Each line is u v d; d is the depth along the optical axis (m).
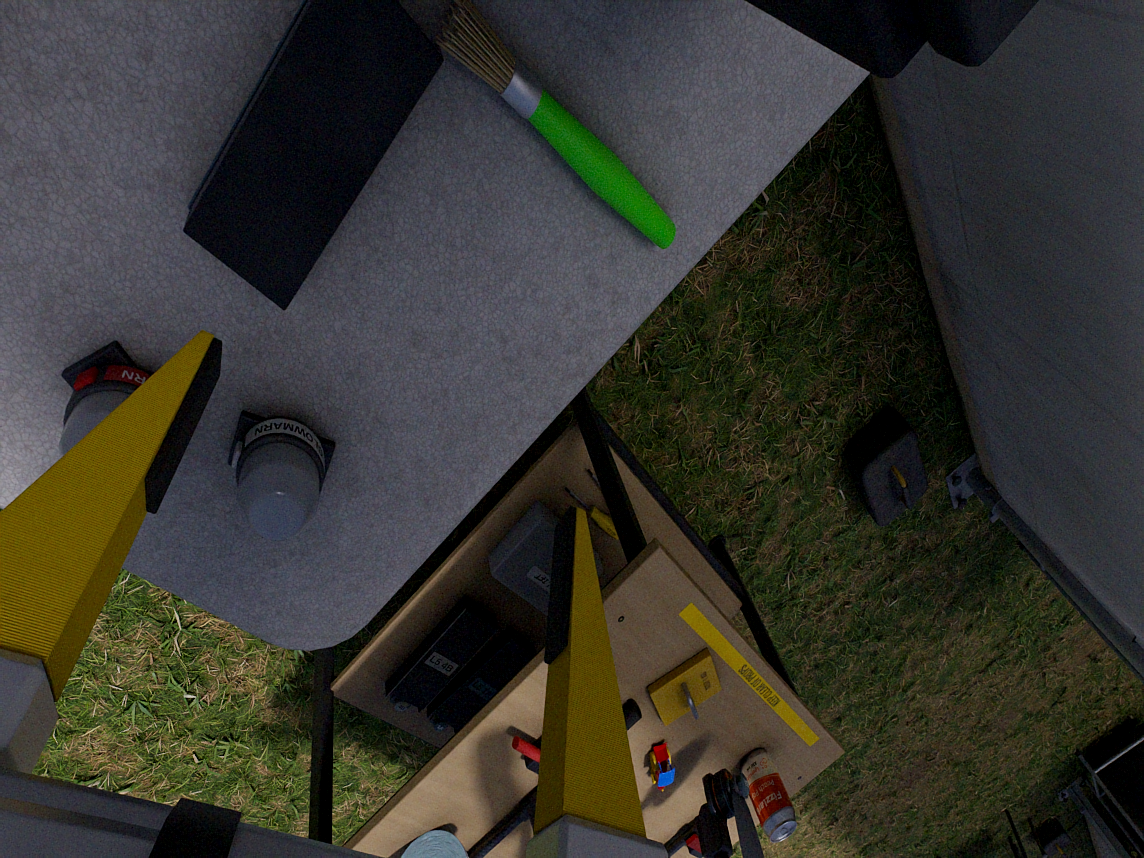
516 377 0.358
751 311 1.360
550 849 0.132
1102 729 3.369
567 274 0.337
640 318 0.364
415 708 1.393
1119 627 1.536
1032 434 1.361
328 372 0.324
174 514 0.338
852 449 1.637
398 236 0.301
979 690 2.701
